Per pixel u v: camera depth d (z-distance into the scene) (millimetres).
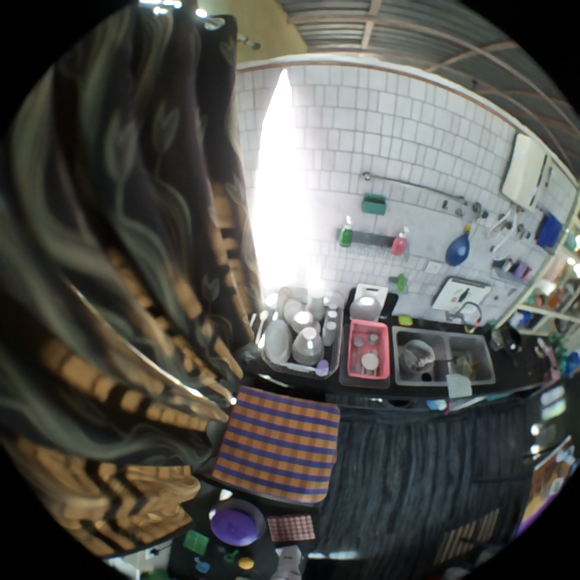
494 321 1190
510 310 1017
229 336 1027
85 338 208
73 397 192
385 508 909
